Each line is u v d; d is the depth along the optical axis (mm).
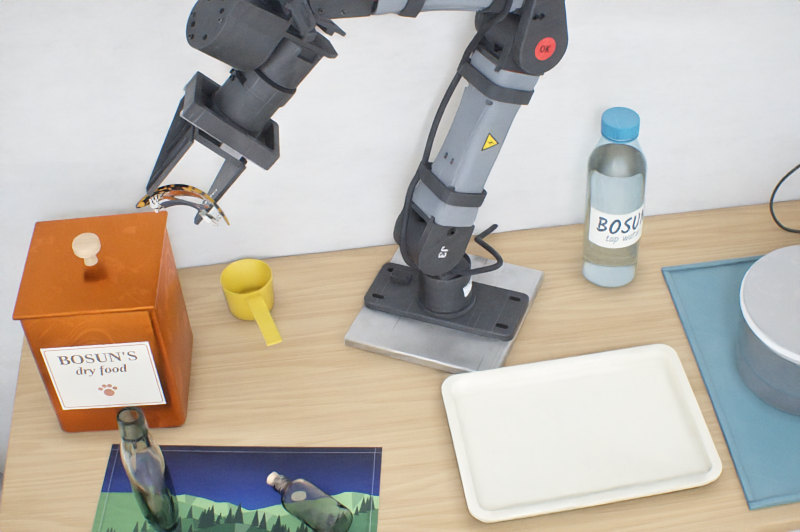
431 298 1407
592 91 1430
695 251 1512
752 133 1498
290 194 1488
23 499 1274
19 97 1345
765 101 1465
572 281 1484
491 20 1200
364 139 1443
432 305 1415
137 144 1411
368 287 1497
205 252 1536
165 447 1321
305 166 1461
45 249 1283
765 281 1310
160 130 1401
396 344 1403
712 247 1516
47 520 1251
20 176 1421
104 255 1269
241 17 1031
